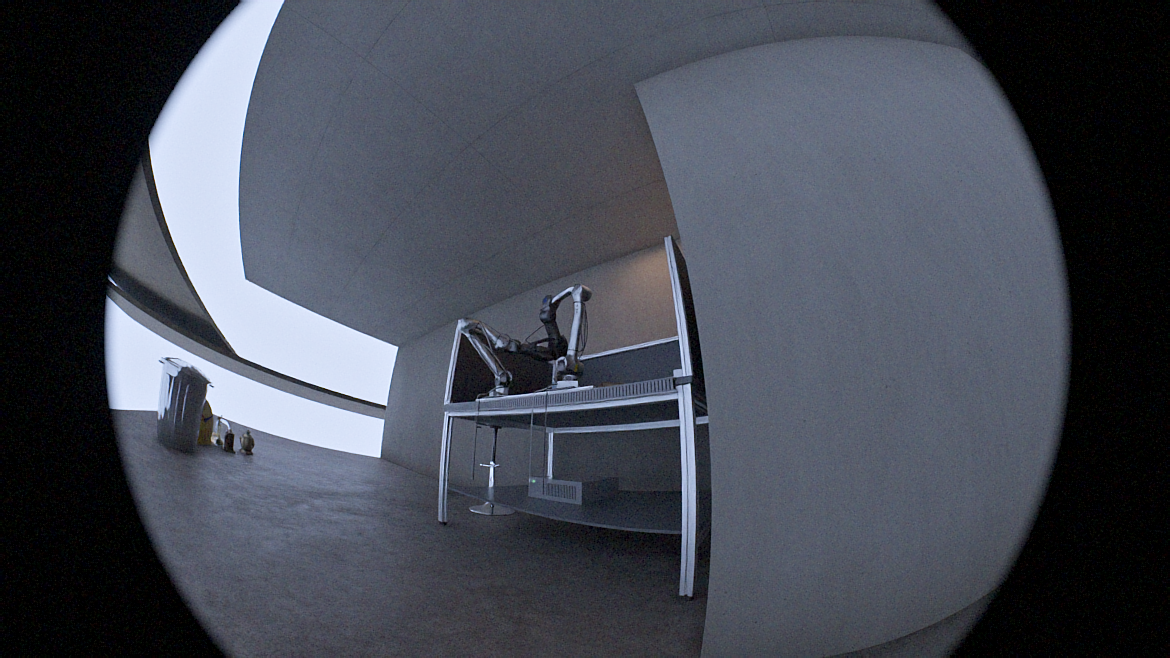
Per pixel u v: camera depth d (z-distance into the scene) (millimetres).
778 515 383
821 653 187
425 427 3627
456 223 2251
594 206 2141
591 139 1578
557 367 1179
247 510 444
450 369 1656
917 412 283
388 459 4067
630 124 1462
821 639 208
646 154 1668
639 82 1183
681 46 944
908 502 237
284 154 1115
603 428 2069
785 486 397
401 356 4923
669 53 996
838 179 492
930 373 282
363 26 581
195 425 509
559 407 1108
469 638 381
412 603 462
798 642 232
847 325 419
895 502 256
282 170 1234
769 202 592
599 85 1221
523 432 2630
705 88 884
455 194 1949
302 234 1992
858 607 202
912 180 352
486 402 1306
